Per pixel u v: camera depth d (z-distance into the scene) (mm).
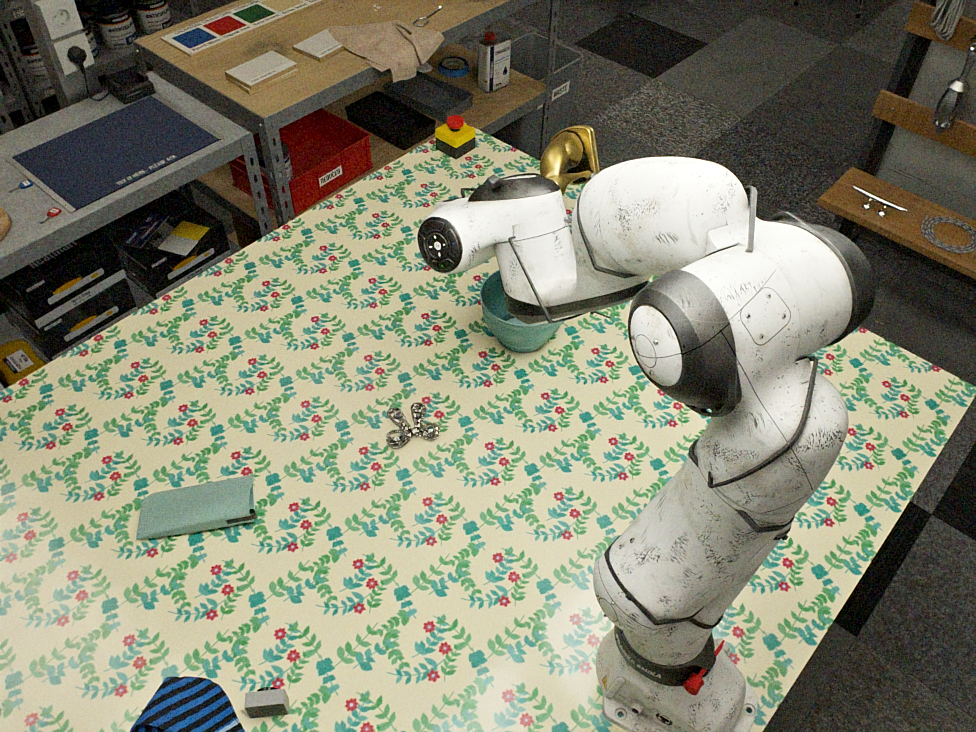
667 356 649
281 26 2438
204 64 2279
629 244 749
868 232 3273
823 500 1365
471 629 1200
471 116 2872
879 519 1343
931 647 2151
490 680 1151
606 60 4180
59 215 1855
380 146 2736
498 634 1196
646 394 1508
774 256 672
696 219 695
